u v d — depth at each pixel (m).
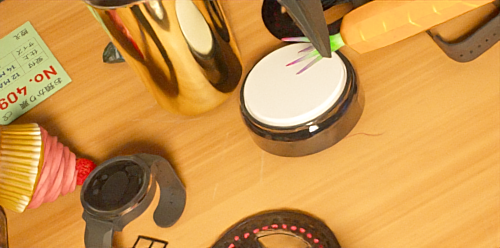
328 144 0.644
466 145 0.614
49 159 0.661
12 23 0.870
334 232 0.604
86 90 0.774
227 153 0.678
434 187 0.601
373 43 0.573
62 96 0.780
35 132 0.663
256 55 0.734
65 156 0.681
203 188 0.665
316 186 0.633
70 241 0.674
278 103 0.645
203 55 0.665
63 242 0.675
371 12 0.566
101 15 0.629
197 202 0.658
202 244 0.633
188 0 0.631
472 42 0.640
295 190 0.637
